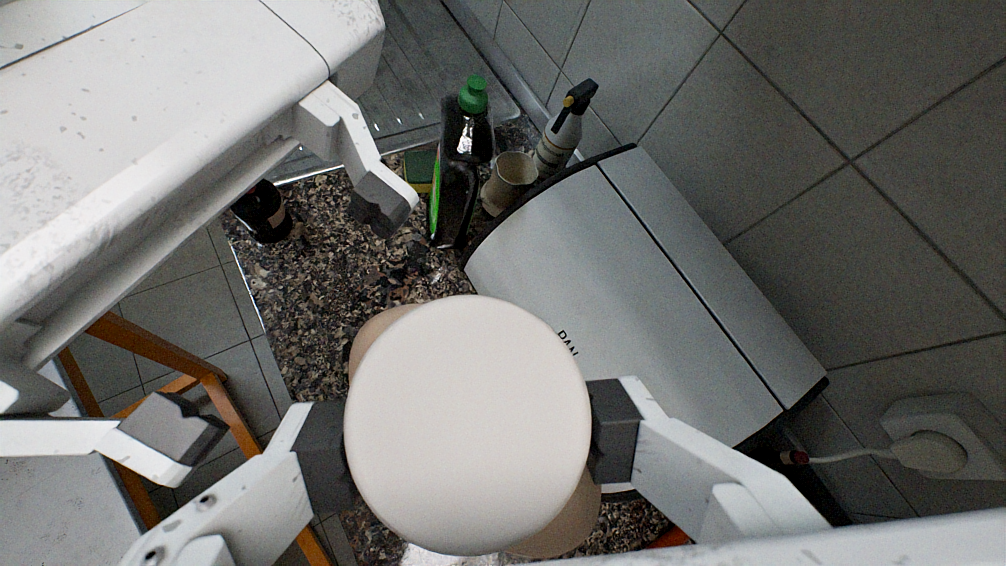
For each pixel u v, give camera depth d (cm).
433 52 79.9
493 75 80.6
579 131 60.4
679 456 7.3
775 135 44.3
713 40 46.0
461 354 8.3
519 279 50.7
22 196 8.1
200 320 132.7
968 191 33.5
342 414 8.4
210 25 10.7
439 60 79.3
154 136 9.4
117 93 9.3
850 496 53.5
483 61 81.9
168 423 8.8
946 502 44.0
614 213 48.4
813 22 37.8
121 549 44.9
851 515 53.2
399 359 8.2
